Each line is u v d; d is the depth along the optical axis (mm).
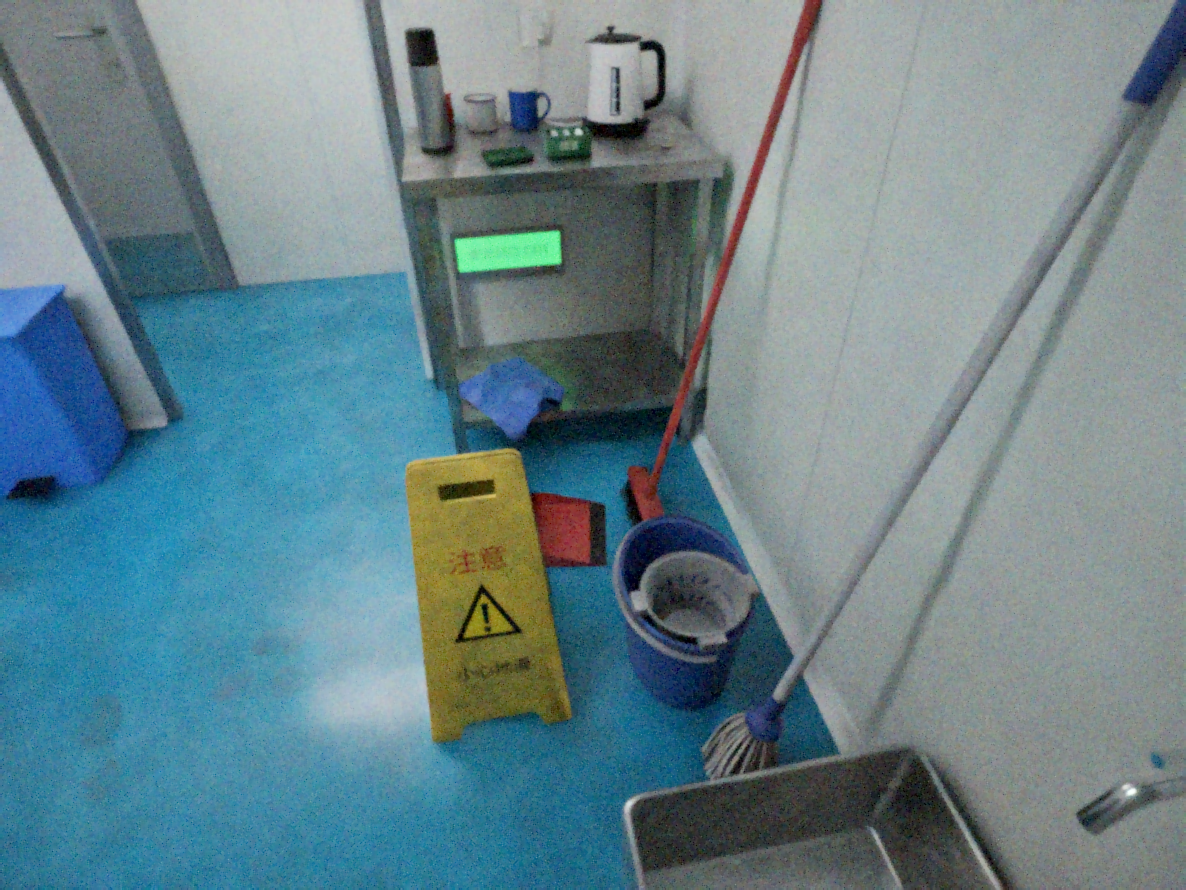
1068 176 753
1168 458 680
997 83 836
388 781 1381
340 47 2733
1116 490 743
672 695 1466
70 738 1464
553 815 1325
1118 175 695
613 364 2246
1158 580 707
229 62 2697
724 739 1306
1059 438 810
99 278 2055
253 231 3098
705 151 1690
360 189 3071
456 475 1216
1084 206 684
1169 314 661
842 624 1421
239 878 1246
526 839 1291
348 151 2968
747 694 1522
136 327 2165
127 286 3115
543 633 1378
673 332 2434
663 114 1996
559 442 2249
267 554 1875
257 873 1252
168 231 3006
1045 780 901
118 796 1366
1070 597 823
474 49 1872
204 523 1974
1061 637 844
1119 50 678
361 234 3192
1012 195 834
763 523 1795
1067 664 840
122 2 2493
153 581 1805
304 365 2656
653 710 1495
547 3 1838
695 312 1921
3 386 1858
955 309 961
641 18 1899
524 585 1327
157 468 2174
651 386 2140
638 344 2346
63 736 1467
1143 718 744
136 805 1351
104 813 1340
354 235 3189
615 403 2069
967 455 974
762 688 1533
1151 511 705
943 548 1055
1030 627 894
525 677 1412
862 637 1343
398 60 1856
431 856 1270
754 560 1827
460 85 1919
